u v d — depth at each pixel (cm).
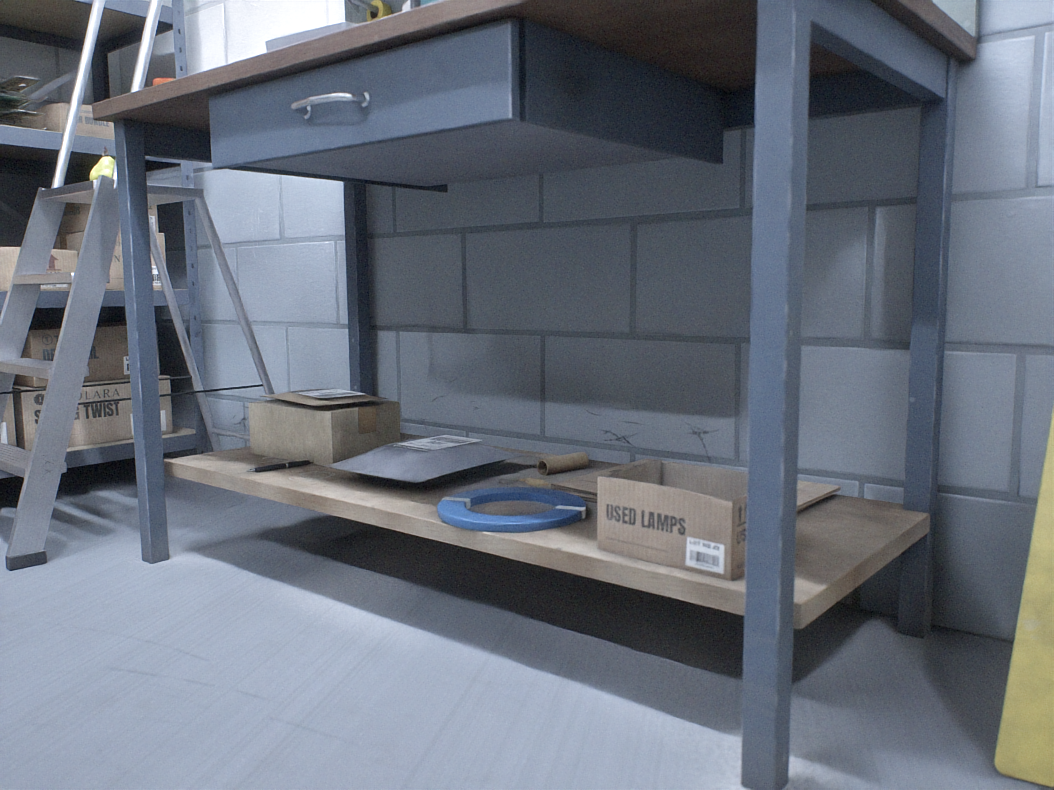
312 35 134.7
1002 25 127.0
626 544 113.9
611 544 115.6
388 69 118.9
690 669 126.7
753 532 92.7
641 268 169.2
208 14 251.3
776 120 86.7
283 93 133.7
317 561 178.5
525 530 125.8
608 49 120.9
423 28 111.4
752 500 92.4
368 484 157.4
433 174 163.9
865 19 100.2
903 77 113.6
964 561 137.6
